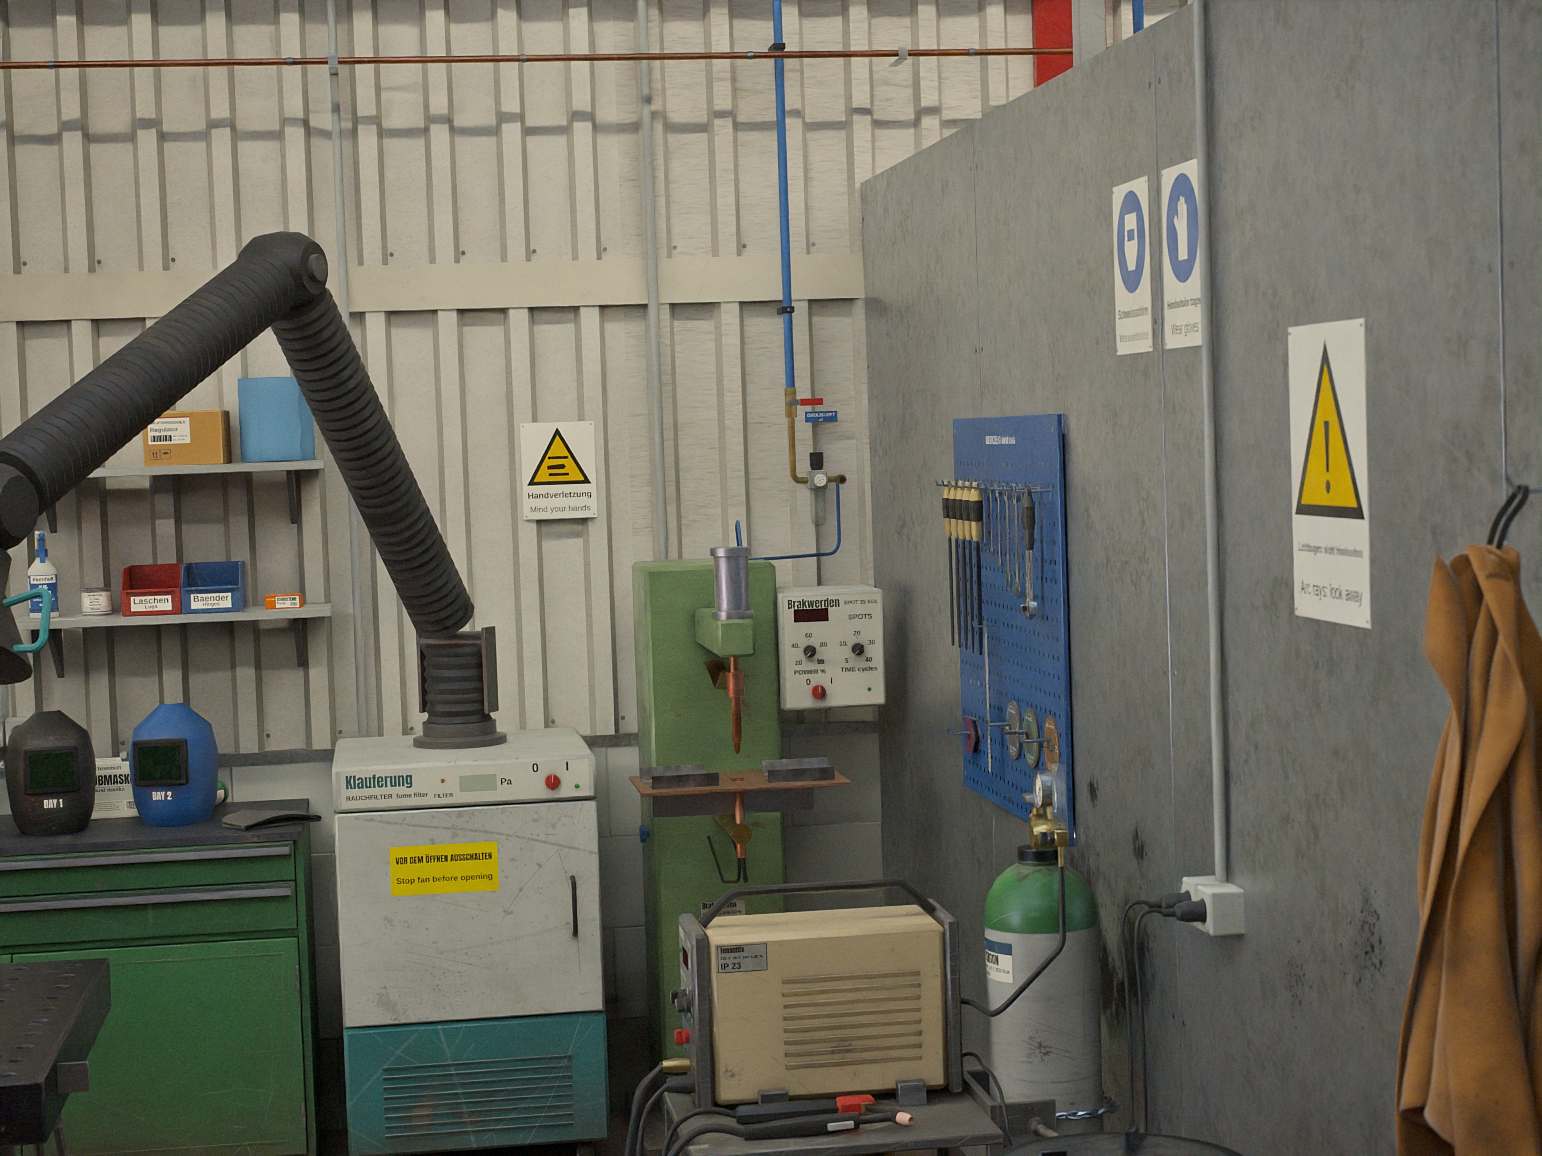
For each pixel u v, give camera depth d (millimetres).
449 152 7018
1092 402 4935
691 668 6755
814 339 7220
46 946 6390
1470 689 2959
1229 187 4095
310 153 6994
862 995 4741
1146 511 4616
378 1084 6430
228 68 6929
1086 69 4879
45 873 6363
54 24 6870
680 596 6741
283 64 6807
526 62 7068
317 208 7006
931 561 6458
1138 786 4739
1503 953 2922
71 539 6955
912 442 6627
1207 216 4176
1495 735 2921
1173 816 4534
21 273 6903
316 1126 6586
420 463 7079
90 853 6377
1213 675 4218
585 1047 6500
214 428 6759
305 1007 6489
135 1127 6423
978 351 5855
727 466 7170
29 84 6882
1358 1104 3707
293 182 6962
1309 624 3821
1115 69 4690
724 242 7138
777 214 7188
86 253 6893
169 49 6930
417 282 7018
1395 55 3412
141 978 6407
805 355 7186
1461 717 2946
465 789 6425
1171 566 4482
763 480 7218
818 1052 4730
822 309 7219
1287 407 3875
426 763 6417
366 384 6225
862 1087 4749
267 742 7056
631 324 7144
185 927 6419
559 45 7078
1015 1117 4649
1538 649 2943
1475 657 2957
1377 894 3600
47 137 6895
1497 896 2927
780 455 7222
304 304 6028
